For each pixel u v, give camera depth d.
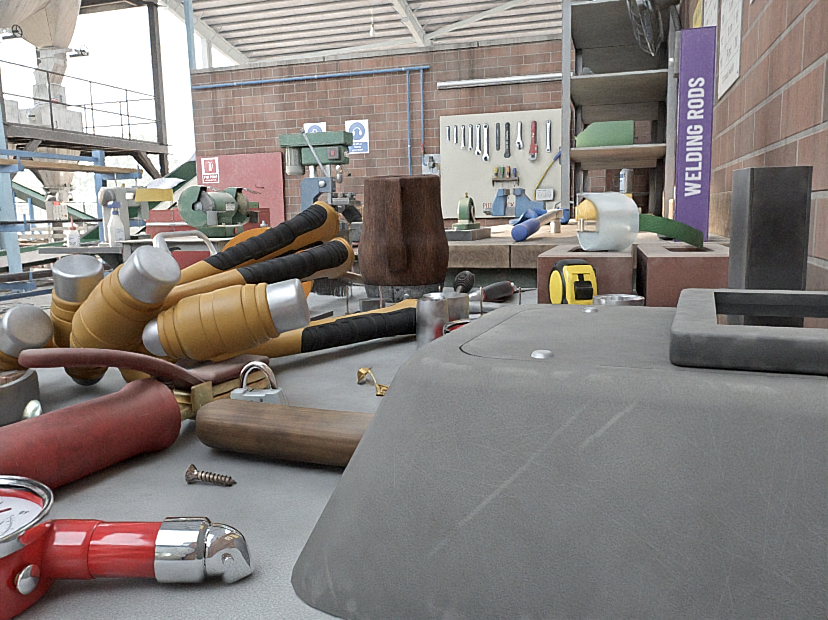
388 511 0.216
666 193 3.059
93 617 0.216
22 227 4.622
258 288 0.422
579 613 0.188
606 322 0.300
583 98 3.675
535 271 1.288
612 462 0.195
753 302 0.296
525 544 0.198
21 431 0.299
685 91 1.178
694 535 0.182
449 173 6.423
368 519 0.218
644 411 0.195
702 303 0.267
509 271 1.303
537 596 0.193
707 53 1.158
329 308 0.904
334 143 4.640
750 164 1.339
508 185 6.251
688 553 0.182
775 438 0.181
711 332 0.209
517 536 0.199
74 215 19.451
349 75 6.609
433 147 6.472
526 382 0.212
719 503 0.182
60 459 0.305
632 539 0.188
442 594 0.203
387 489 0.218
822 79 0.860
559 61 6.030
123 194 3.426
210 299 0.418
